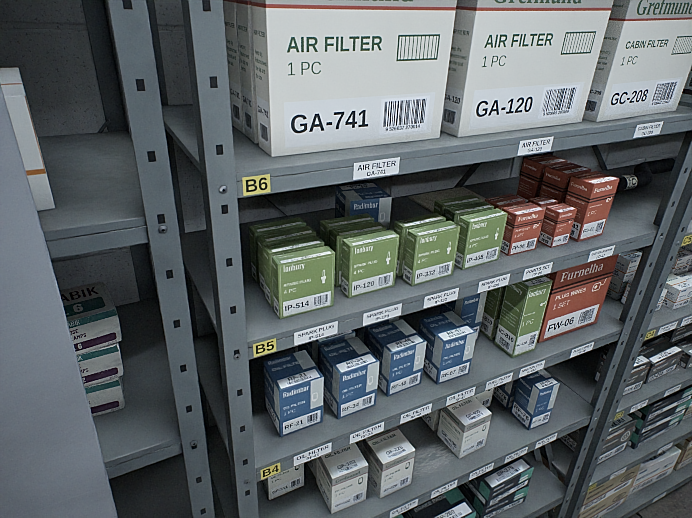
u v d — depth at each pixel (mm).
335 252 862
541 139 850
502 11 747
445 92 817
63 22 830
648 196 1429
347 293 858
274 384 901
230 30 741
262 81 661
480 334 1234
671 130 1008
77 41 848
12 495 357
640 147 1689
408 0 680
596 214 1074
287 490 1161
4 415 330
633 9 852
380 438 1167
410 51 713
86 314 729
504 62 788
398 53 706
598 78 911
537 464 1662
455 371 1080
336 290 882
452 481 1213
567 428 1378
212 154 599
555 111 885
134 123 546
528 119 864
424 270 900
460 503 1448
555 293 1152
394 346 1002
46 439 354
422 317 1289
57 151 802
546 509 1548
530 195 1176
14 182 280
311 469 1214
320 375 921
